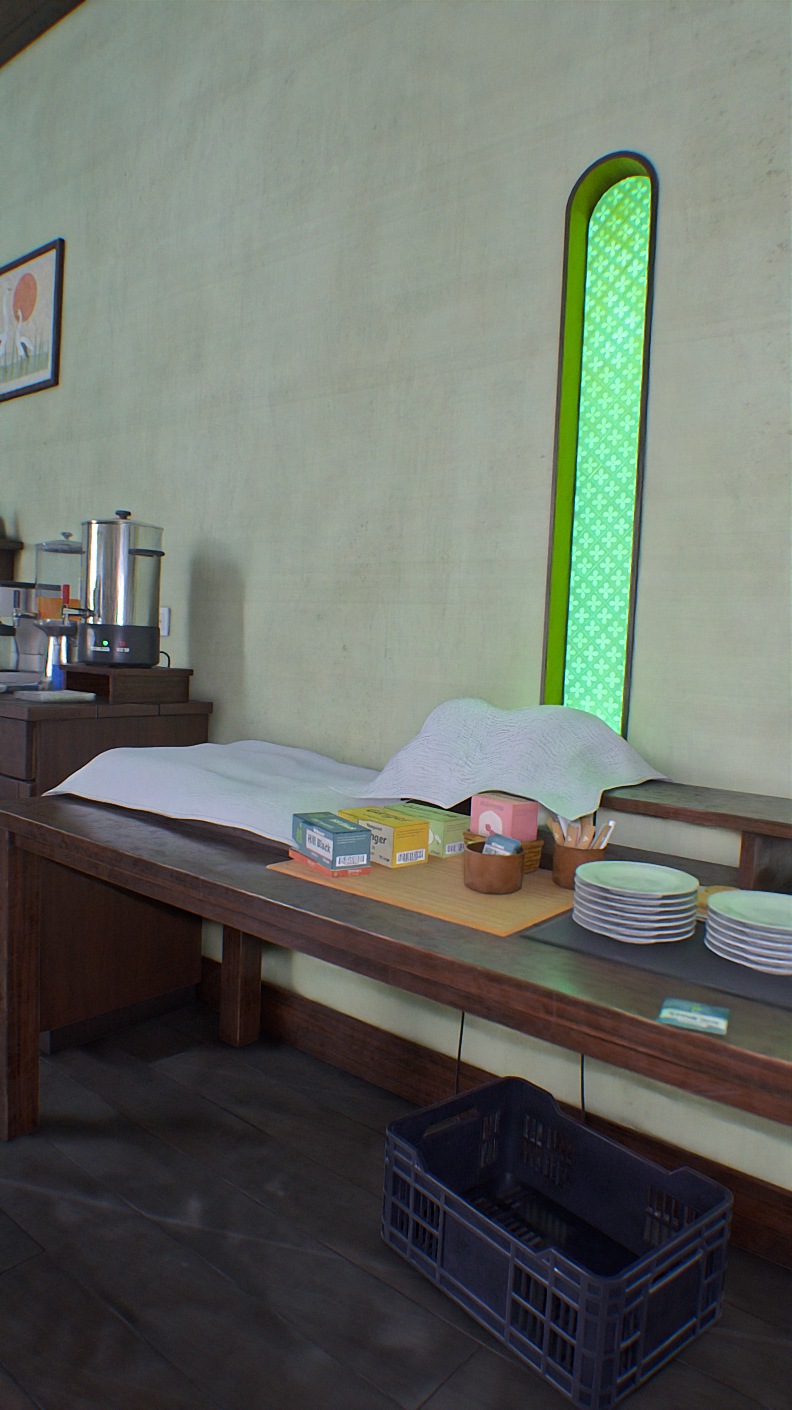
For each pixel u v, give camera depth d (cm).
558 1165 165.6
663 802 137.7
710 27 155.4
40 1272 141.6
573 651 184.9
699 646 160.3
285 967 232.0
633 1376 122.3
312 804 158.6
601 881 110.2
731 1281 147.0
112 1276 141.9
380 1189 169.7
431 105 195.8
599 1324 117.1
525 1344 127.3
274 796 159.5
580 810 139.9
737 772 156.3
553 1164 180.0
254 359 234.9
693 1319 131.5
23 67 312.6
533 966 101.1
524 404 182.5
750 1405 121.2
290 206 225.2
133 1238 151.6
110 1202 161.1
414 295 200.1
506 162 183.7
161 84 259.6
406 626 203.7
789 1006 91.3
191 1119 191.4
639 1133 168.4
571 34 173.2
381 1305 138.9
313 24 218.8
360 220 210.1
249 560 237.6
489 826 142.5
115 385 276.5
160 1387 120.4
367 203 208.5
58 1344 126.8
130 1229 153.9
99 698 239.1
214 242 244.7
